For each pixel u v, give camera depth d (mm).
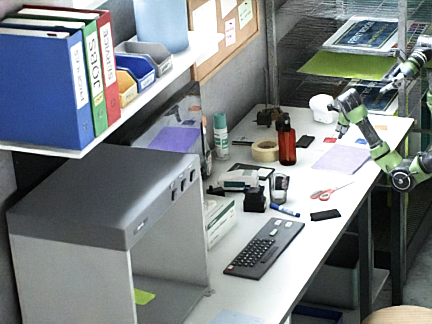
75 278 3292
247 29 4926
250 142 4725
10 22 3219
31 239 3298
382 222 5665
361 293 4675
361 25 5356
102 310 3302
